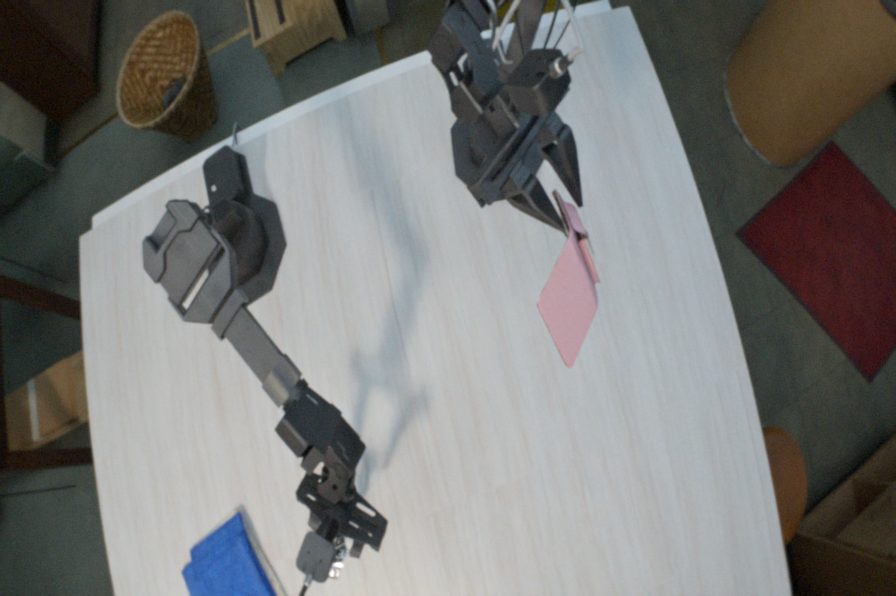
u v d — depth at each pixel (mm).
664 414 840
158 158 1868
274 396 541
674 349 860
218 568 786
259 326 548
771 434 1175
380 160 940
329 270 906
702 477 817
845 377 1610
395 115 956
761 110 1620
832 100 1305
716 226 1736
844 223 1716
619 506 816
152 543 823
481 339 875
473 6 423
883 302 1649
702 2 1919
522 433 845
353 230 917
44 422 1445
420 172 932
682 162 922
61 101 1847
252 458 850
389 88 967
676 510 809
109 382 882
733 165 1777
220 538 806
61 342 1743
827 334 1644
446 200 921
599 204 911
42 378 1475
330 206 927
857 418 1578
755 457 817
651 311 873
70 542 1590
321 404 560
